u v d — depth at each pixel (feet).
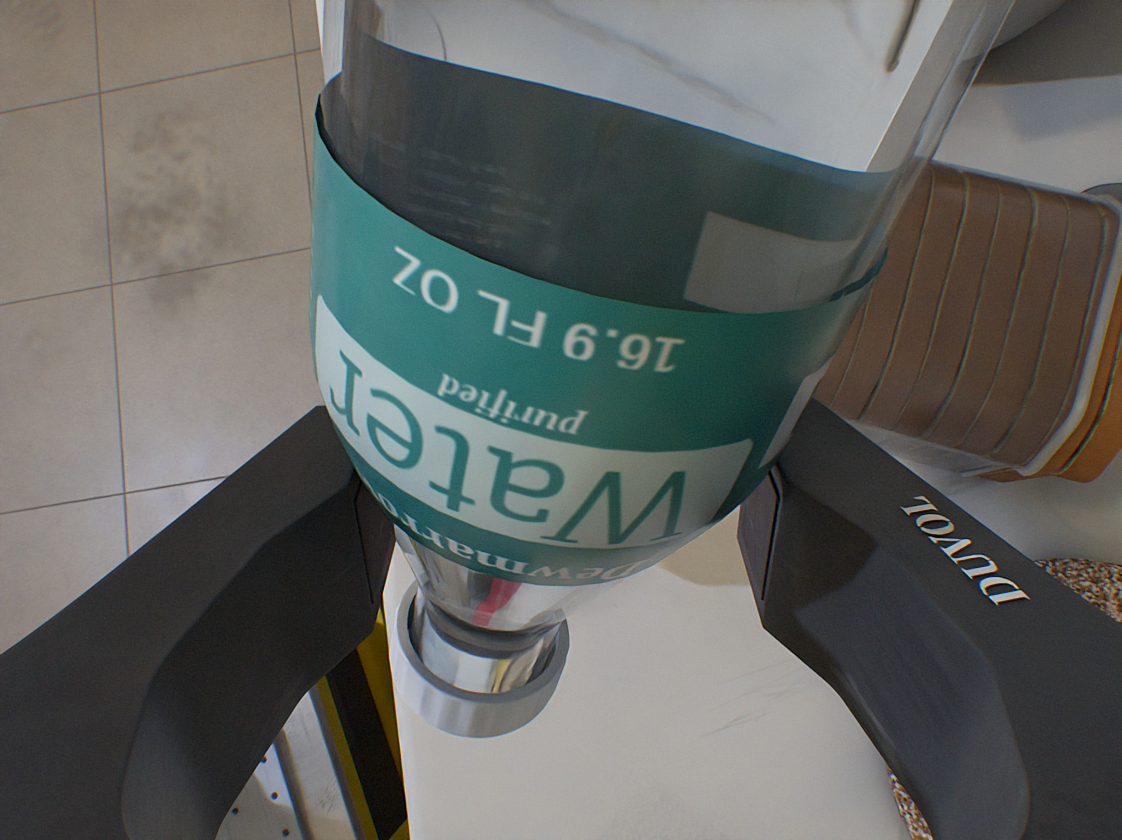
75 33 4.543
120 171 4.382
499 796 1.381
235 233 4.261
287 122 4.332
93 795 0.223
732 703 1.369
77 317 4.273
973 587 0.283
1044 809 0.213
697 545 1.414
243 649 0.307
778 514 0.351
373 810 2.948
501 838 1.371
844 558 0.323
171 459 4.102
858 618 0.325
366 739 3.092
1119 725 0.234
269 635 0.323
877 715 0.322
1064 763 0.224
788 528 0.346
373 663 3.358
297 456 0.361
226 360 4.156
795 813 1.333
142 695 0.251
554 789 1.375
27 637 0.272
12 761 0.232
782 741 1.352
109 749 0.235
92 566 4.055
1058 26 1.496
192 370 4.165
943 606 0.275
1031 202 1.081
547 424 0.258
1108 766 0.223
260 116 4.353
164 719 0.264
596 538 0.295
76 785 0.226
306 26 4.410
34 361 4.257
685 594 1.403
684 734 1.369
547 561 0.312
